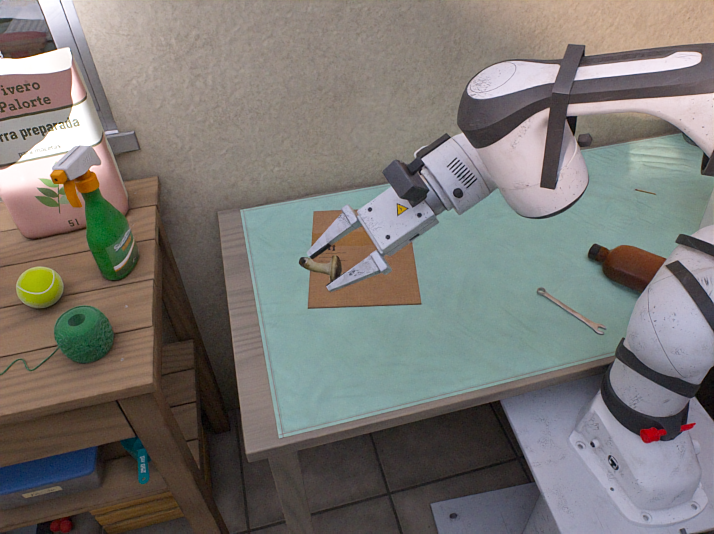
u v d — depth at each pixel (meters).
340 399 0.855
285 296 1.029
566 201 0.584
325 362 0.910
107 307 0.857
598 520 0.804
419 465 1.589
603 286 1.018
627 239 1.116
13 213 0.948
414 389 0.864
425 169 0.688
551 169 0.547
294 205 1.245
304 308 1.004
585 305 0.984
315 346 0.936
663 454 0.781
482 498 1.497
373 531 1.454
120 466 1.126
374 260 0.695
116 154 1.102
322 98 1.136
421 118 1.226
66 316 0.761
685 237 0.701
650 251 1.086
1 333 0.824
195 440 1.165
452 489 1.531
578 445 0.891
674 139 1.405
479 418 1.697
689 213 1.173
